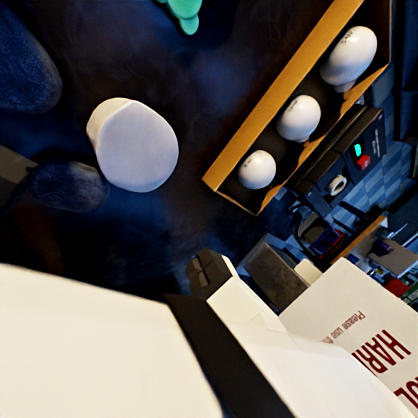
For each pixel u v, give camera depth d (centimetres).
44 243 25.9
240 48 23.4
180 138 26.3
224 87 25.1
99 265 32.2
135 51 19.2
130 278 37.3
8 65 14.9
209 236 41.0
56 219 24.9
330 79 27.3
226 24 21.4
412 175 332.8
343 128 35.8
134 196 28.1
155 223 32.6
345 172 40.8
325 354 6.7
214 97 25.3
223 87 25.1
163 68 21.1
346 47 24.5
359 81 32.3
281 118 27.7
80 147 21.7
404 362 29.7
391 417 6.5
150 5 18.0
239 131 29.2
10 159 5.2
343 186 41.0
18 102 16.1
